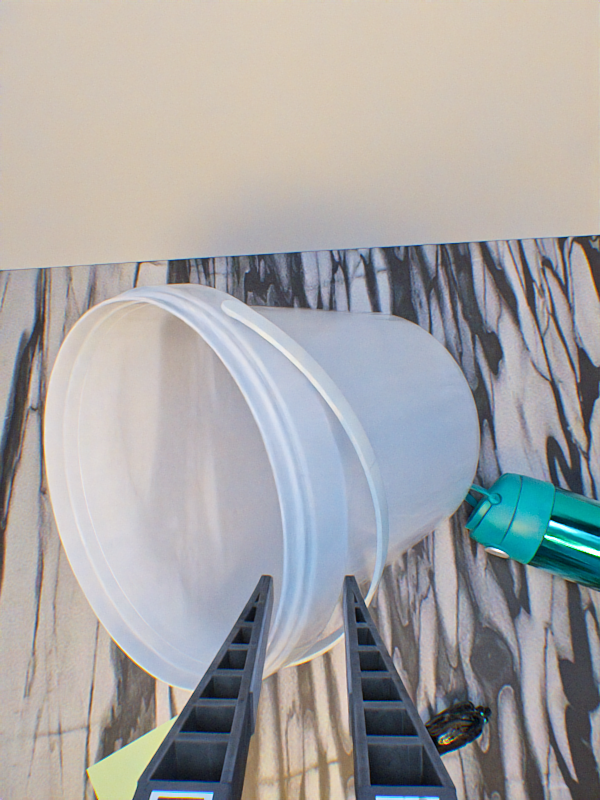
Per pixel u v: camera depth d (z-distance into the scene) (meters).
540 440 0.581
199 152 0.519
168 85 0.452
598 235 0.641
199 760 0.171
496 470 0.576
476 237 0.644
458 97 0.466
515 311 0.623
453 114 0.482
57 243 0.645
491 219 0.614
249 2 0.391
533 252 0.642
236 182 0.557
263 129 0.495
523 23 0.406
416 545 0.562
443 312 0.630
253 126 0.492
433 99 0.468
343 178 0.553
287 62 0.435
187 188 0.564
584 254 0.636
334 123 0.490
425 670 0.530
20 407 0.640
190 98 0.464
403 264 0.651
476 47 0.424
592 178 0.556
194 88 0.455
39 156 0.521
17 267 0.688
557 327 0.614
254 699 0.196
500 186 0.566
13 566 0.590
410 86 0.456
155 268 0.677
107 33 0.410
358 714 0.179
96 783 0.524
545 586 0.541
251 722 0.194
